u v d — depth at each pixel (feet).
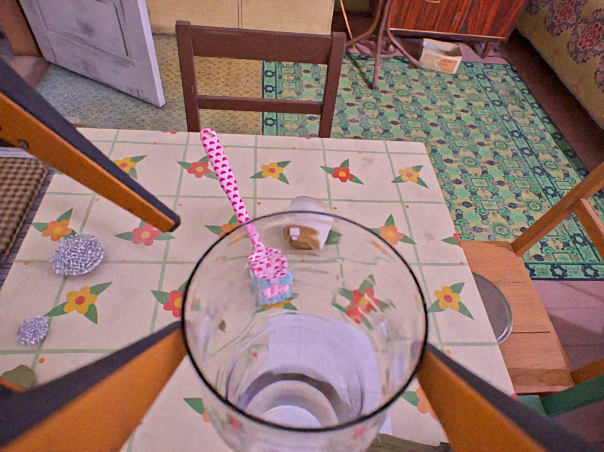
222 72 7.579
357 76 8.018
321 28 8.310
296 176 2.609
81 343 1.798
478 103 7.867
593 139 7.542
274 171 2.617
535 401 2.833
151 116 6.580
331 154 2.781
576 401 2.585
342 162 2.741
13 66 7.007
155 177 2.475
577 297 5.222
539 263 5.492
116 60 6.358
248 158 2.668
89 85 6.928
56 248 2.089
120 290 1.979
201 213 2.336
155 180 2.459
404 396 1.801
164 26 8.092
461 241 3.694
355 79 7.940
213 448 1.595
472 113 7.624
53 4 6.123
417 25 8.271
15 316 1.842
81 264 1.974
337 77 3.322
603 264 5.601
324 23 8.231
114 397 0.217
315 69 8.017
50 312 1.872
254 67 7.802
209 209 2.361
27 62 7.123
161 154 2.606
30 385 1.629
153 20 7.976
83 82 6.964
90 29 6.147
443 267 2.274
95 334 1.830
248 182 2.531
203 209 2.356
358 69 8.191
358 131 6.904
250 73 7.655
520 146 7.128
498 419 0.207
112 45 6.178
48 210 2.235
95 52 6.447
